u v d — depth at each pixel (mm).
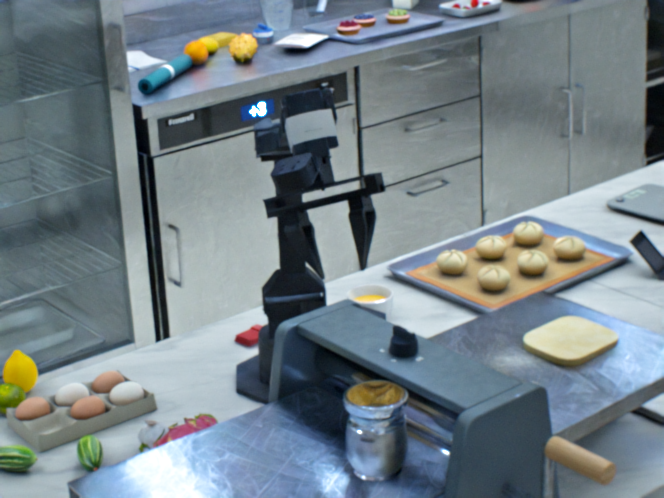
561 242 2559
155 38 4640
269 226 4198
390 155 4447
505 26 4565
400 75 4388
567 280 2442
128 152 3854
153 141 3892
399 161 4476
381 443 1647
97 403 2101
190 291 4088
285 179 1596
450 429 1698
